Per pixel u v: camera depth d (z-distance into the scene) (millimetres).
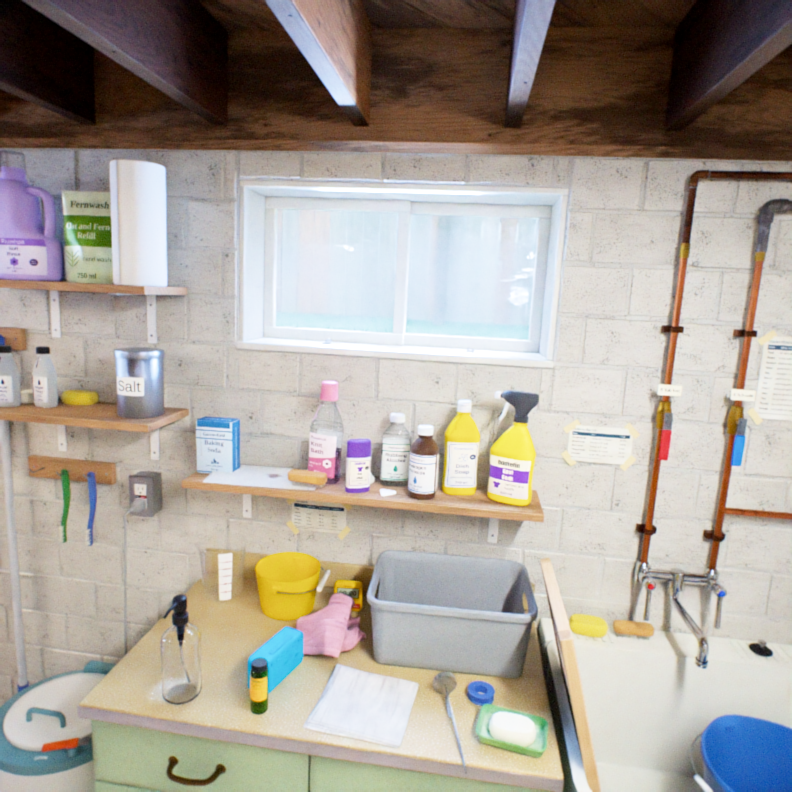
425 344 1606
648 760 1397
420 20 1468
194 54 1411
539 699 1159
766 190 1270
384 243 5115
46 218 1402
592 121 1494
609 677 1386
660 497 1416
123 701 1095
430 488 1338
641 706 1384
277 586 1359
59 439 1612
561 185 1332
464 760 996
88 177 1480
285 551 1579
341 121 1581
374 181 1388
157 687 1139
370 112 1567
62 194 1406
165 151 1444
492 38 1494
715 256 1306
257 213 1532
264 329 1637
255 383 1511
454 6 1388
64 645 1736
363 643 1318
